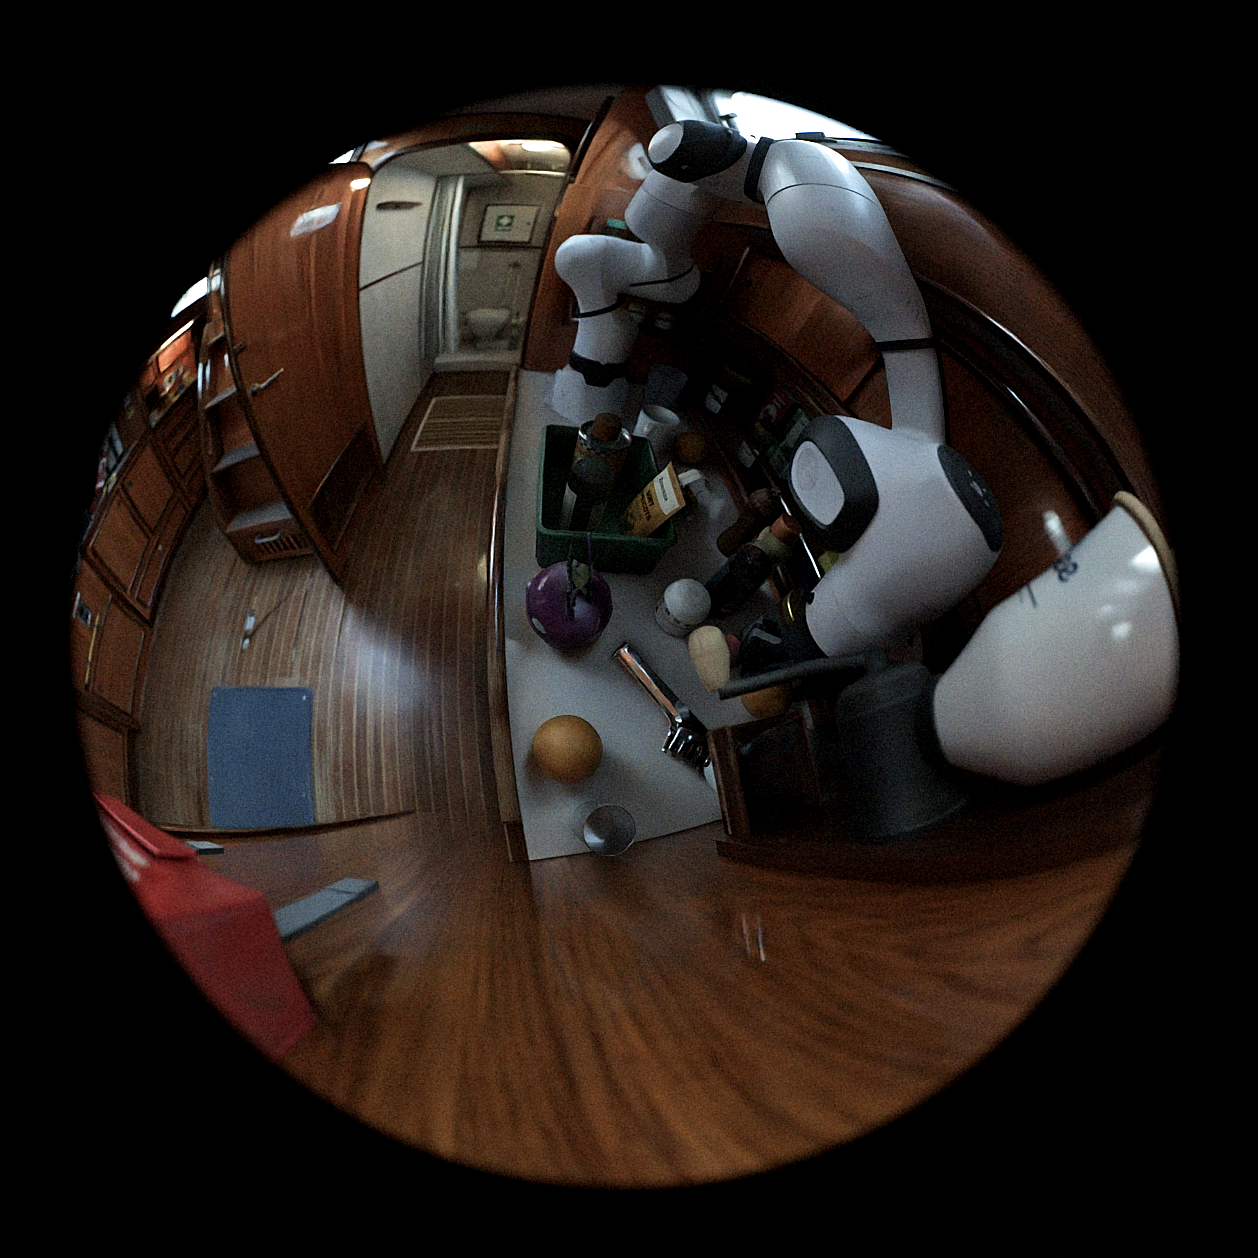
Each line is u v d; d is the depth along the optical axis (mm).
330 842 302
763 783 260
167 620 657
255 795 697
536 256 1525
